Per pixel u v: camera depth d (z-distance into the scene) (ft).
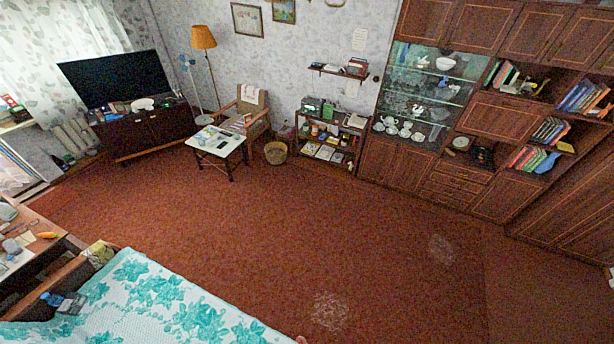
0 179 9.163
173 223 8.841
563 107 6.411
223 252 8.114
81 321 5.384
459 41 6.091
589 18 4.957
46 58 8.311
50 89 8.619
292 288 7.371
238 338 5.263
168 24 11.404
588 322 7.032
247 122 10.985
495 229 9.229
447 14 5.853
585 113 6.226
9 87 7.802
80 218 8.838
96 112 9.014
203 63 12.060
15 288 5.249
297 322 6.726
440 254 8.375
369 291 7.397
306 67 9.864
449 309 7.121
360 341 6.465
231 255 8.050
